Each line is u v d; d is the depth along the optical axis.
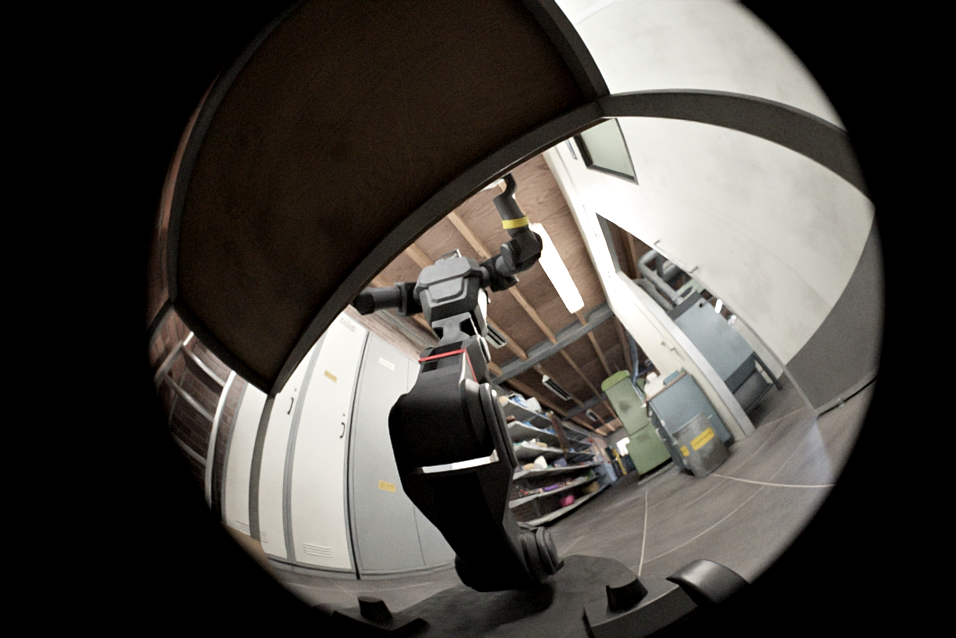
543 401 5.304
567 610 0.097
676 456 1.402
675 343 1.684
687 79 0.291
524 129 0.287
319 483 0.565
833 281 0.150
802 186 0.170
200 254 0.148
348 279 0.312
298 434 0.644
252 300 0.282
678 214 0.776
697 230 0.711
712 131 0.357
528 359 3.959
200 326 0.205
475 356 0.543
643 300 2.024
